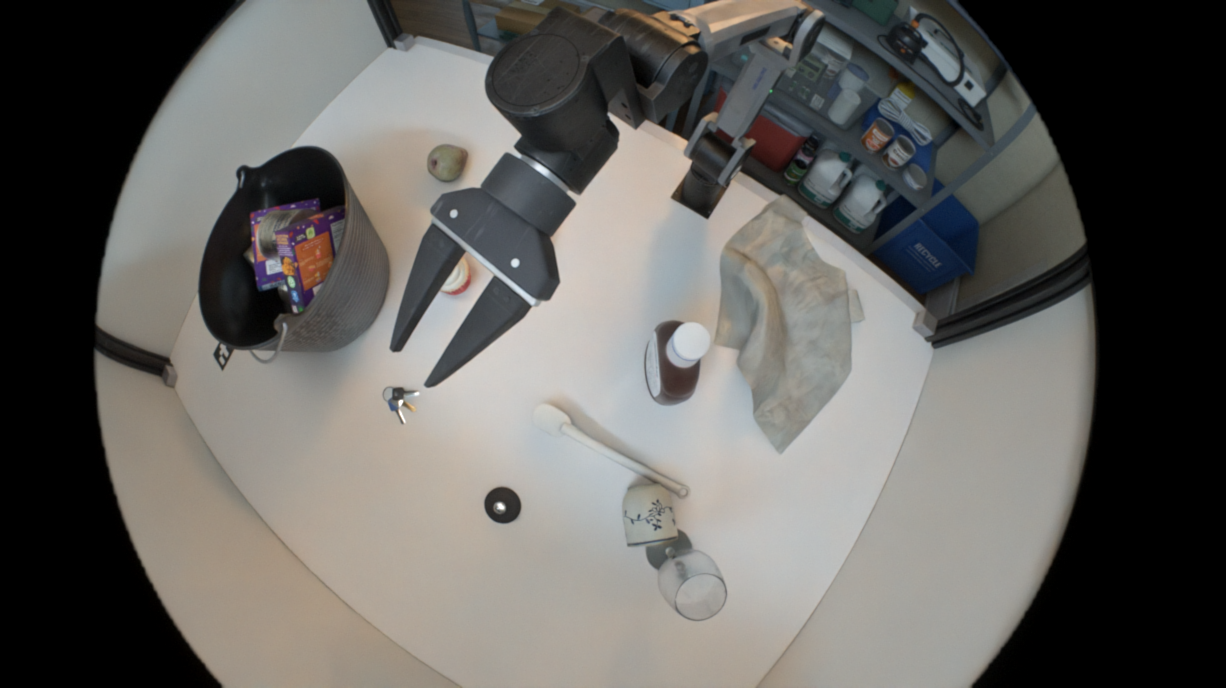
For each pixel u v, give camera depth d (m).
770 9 0.289
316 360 0.676
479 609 0.604
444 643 0.588
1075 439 0.209
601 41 0.180
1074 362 0.258
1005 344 0.470
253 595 0.418
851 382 0.682
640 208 0.735
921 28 0.622
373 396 0.667
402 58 0.817
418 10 1.834
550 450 0.656
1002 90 0.614
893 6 0.624
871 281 0.719
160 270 0.544
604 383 0.677
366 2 0.649
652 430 0.664
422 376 0.674
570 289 0.705
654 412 0.669
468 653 0.586
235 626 0.319
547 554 0.625
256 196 0.547
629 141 0.763
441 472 0.646
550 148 0.235
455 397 0.669
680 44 0.223
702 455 0.657
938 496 0.488
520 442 0.658
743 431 0.665
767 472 0.652
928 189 1.069
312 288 0.501
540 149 0.242
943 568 0.386
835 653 0.474
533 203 0.257
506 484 0.645
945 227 1.394
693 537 0.632
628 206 0.736
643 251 0.719
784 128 1.261
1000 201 1.053
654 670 0.586
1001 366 0.463
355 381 0.671
